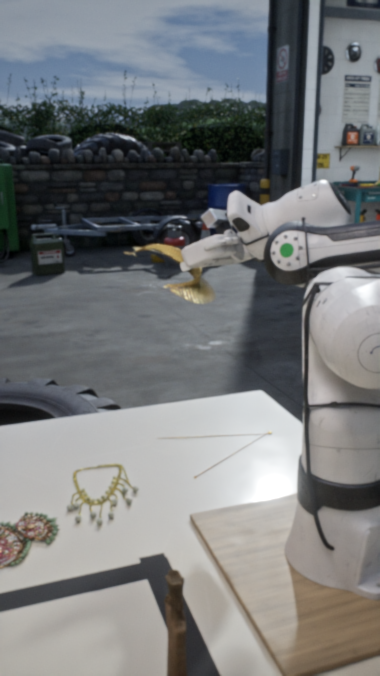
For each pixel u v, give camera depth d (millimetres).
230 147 12825
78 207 8641
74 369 3694
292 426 1241
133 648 680
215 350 4044
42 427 1244
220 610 736
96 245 8884
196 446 1157
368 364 612
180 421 1268
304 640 677
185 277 6552
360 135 8006
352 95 7920
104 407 2268
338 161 8114
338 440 720
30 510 949
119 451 1139
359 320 611
